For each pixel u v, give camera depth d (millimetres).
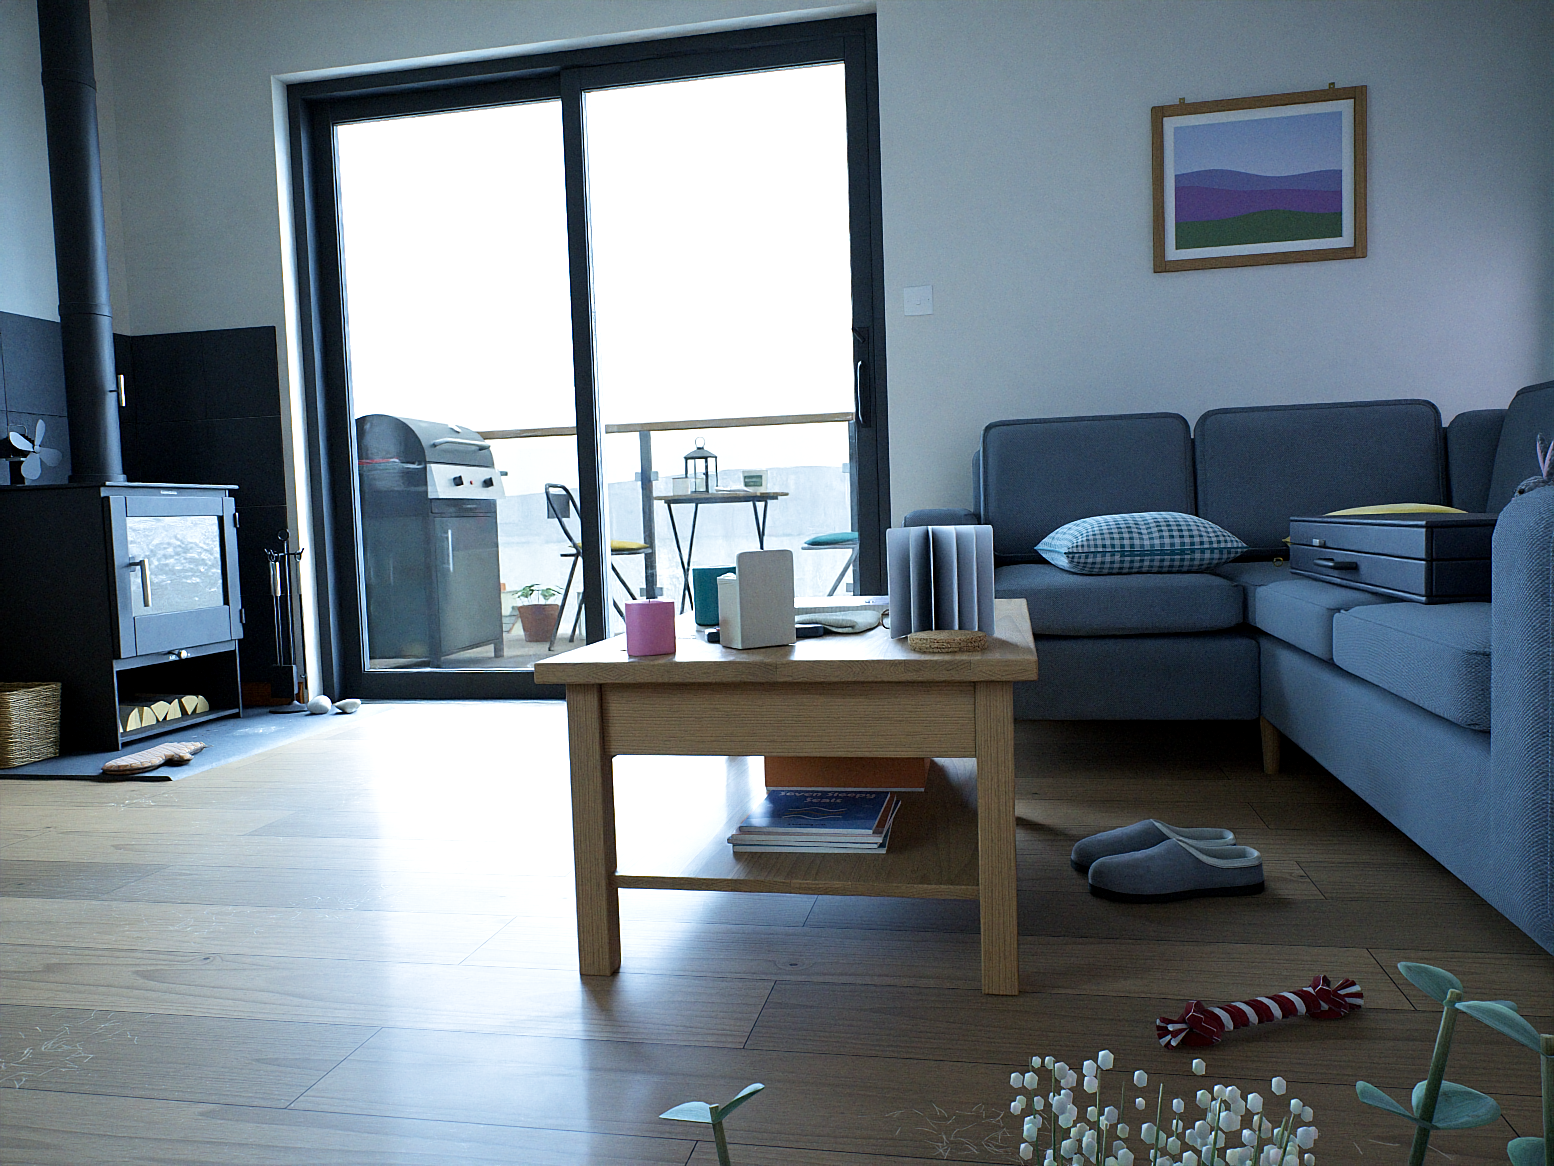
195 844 2206
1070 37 3255
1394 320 3141
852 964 1508
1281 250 3177
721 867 1512
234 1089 1226
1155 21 3208
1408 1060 1201
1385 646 1532
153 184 3860
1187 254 3225
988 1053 1248
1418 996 1353
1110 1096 1149
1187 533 2531
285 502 3838
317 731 3378
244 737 3283
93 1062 1301
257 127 3770
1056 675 2502
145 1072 1272
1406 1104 1114
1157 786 2397
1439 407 3133
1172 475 3017
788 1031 1318
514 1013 1393
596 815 1483
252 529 3862
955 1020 1332
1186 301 3242
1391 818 1607
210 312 3851
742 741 1448
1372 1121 1086
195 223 3839
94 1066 1291
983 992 1399
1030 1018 1330
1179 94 3209
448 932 1679
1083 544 2533
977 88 3314
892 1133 1094
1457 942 1511
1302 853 1912
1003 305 3342
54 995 1497
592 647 1606
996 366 3358
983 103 3314
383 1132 1128
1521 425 2612
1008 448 3099
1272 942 1533
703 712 1455
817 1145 1078
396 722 3519
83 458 3324
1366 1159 1024
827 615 1837
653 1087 1199
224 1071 1268
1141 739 2880
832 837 1558
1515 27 3035
